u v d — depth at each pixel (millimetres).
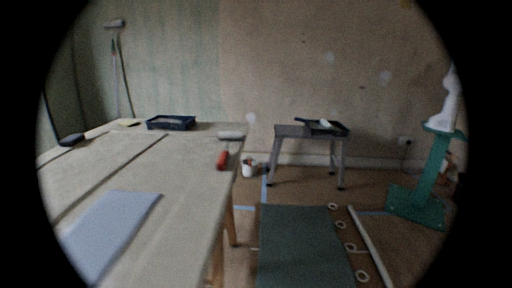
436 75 1632
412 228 1211
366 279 667
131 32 1708
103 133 818
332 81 1761
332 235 892
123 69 1850
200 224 352
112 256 275
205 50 1739
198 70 1812
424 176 1311
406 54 1601
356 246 830
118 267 261
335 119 1894
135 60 1809
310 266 741
